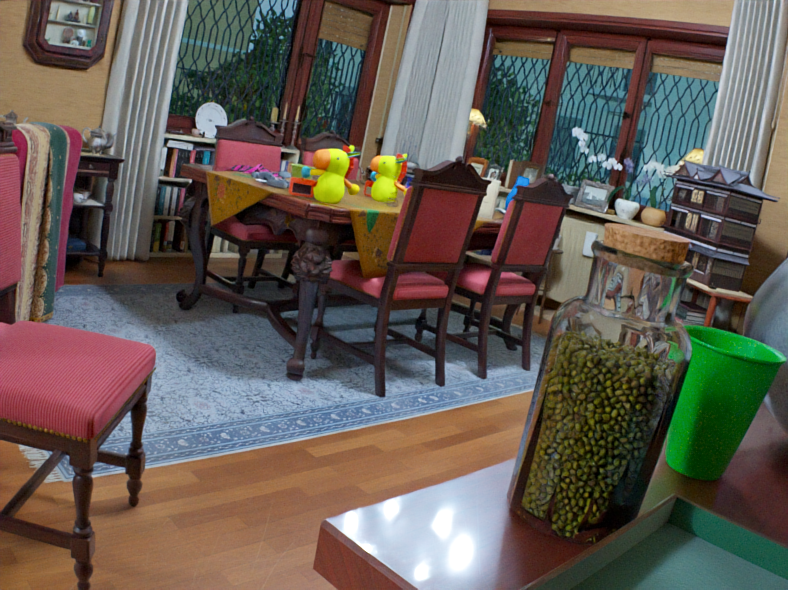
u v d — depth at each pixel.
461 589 0.316
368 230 2.901
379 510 0.376
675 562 0.359
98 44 3.781
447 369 3.557
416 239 2.929
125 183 4.206
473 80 5.517
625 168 4.970
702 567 0.357
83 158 3.621
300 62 5.252
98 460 1.758
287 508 1.982
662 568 0.351
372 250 2.952
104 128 4.055
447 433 2.766
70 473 1.863
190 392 2.630
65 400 1.295
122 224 4.260
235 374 2.914
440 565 0.333
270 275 4.210
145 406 1.739
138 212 4.340
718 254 3.531
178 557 1.630
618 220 4.746
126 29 3.892
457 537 0.363
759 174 3.965
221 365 2.980
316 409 2.733
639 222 4.787
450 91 5.622
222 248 5.128
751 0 3.846
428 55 5.709
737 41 3.946
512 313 4.096
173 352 3.005
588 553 0.324
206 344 3.199
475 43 5.434
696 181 3.691
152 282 4.062
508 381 3.553
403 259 2.920
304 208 2.749
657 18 4.451
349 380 3.127
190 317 3.544
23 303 2.786
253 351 3.242
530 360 4.010
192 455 2.153
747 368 0.454
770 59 3.849
